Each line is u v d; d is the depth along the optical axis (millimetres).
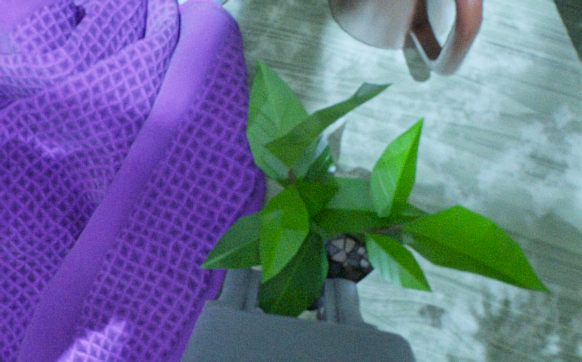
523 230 235
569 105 238
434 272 244
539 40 248
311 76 282
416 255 248
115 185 263
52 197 288
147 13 296
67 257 273
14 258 292
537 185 236
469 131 251
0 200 277
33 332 265
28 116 270
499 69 252
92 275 271
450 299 239
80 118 268
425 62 240
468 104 254
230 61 271
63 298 270
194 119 266
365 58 275
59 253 289
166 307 270
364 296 251
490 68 254
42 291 298
